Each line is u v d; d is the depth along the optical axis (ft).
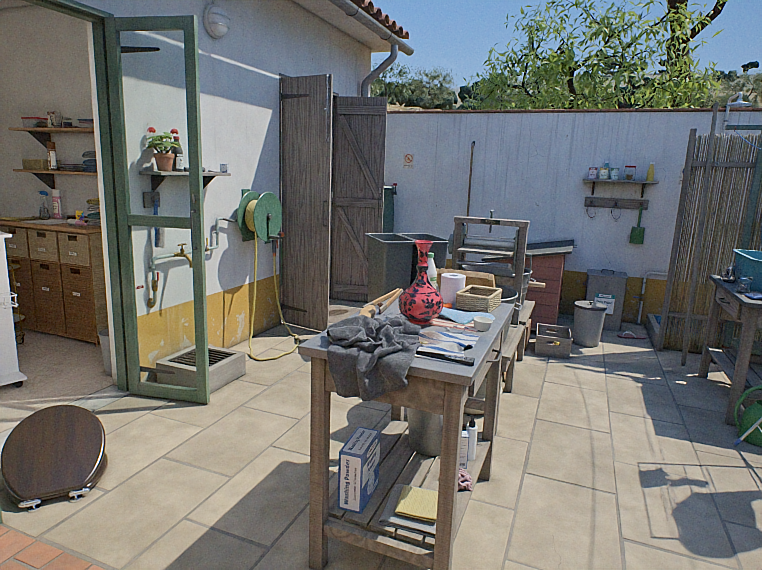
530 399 10.525
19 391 9.987
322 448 5.468
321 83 13.049
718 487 7.704
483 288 7.305
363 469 5.688
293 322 14.833
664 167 15.482
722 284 10.766
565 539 6.464
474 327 6.017
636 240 15.900
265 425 9.043
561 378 11.700
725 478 7.947
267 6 12.808
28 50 13.540
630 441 8.979
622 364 12.752
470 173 17.427
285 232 14.464
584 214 16.540
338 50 16.498
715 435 9.305
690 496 7.455
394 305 6.969
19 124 14.151
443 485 5.005
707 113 14.845
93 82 9.268
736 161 12.591
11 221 12.833
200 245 9.087
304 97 13.398
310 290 14.305
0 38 13.844
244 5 11.993
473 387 5.269
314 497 5.623
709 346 11.888
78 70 13.019
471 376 4.608
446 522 5.065
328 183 13.414
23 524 6.357
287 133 13.881
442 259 12.708
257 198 12.934
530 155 16.836
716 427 9.616
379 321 5.719
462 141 17.571
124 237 9.369
